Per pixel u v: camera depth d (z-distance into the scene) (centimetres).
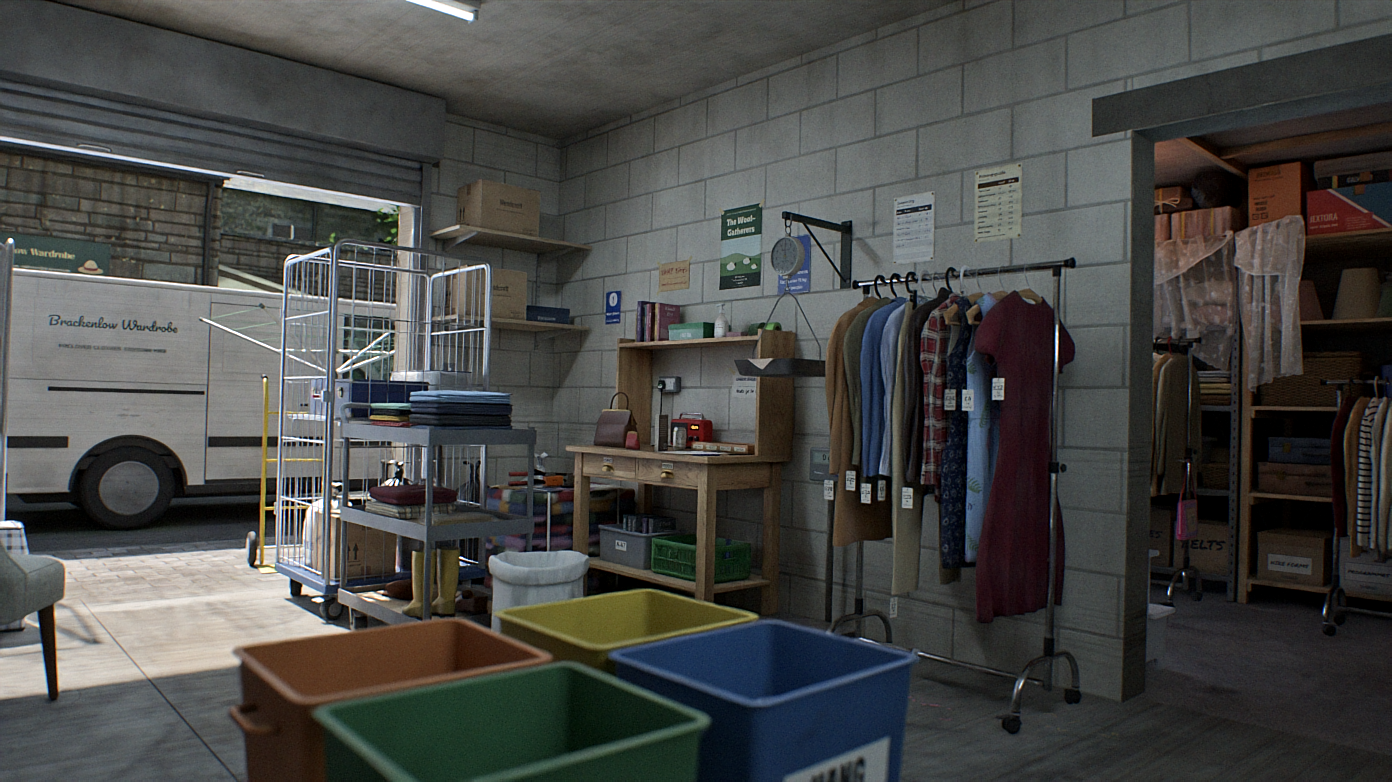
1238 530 512.4
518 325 546.1
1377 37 268.1
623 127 550.0
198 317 693.3
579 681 142.5
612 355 551.1
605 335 556.8
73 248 897.4
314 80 468.5
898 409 324.0
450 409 354.7
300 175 480.9
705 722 119.7
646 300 528.5
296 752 125.7
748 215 468.3
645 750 113.9
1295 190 484.2
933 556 381.3
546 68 470.6
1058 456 342.3
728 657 170.3
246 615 417.8
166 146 437.2
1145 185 331.9
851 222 418.2
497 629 330.6
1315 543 477.0
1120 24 328.3
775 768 131.1
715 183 488.0
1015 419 302.2
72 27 395.4
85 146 411.9
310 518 449.6
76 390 638.5
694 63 459.4
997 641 358.3
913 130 395.0
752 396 462.4
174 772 238.9
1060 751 272.9
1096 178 334.1
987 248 367.0
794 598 437.8
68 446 635.6
